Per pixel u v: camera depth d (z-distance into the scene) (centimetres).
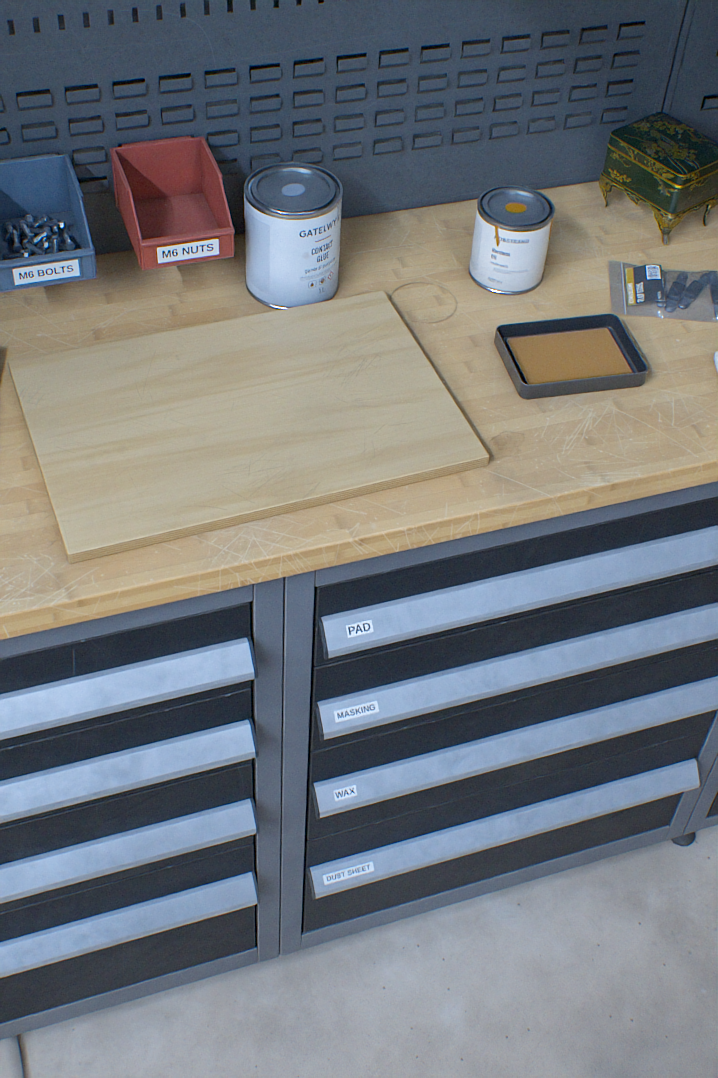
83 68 141.9
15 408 139.6
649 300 156.9
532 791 182.4
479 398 144.7
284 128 155.3
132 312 152.0
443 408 141.0
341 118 166.1
